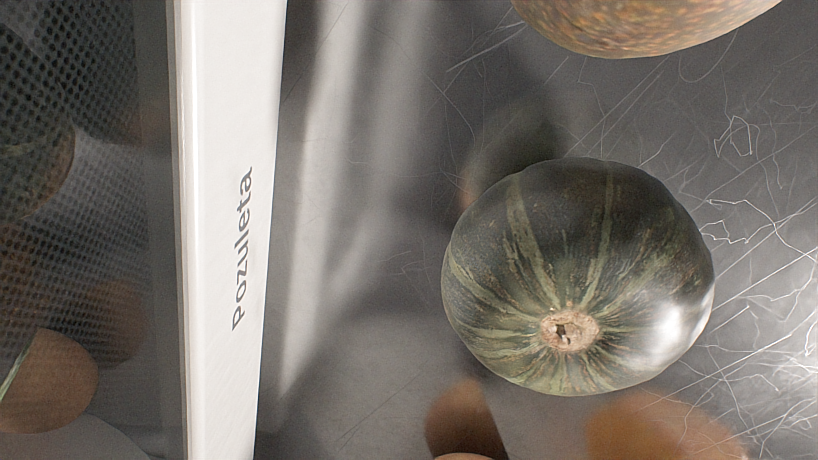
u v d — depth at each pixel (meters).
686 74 0.153
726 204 0.170
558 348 0.140
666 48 0.103
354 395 0.248
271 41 0.143
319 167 0.192
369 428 0.257
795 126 0.155
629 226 0.124
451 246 0.151
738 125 0.157
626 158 0.169
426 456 0.260
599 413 0.224
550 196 0.129
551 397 0.225
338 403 0.253
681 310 0.129
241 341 0.188
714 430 0.217
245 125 0.141
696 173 0.167
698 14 0.088
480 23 0.157
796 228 0.169
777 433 0.211
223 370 0.177
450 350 0.223
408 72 0.168
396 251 0.203
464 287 0.144
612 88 0.159
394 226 0.198
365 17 0.163
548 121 0.168
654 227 0.124
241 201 0.151
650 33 0.094
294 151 0.190
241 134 0.140
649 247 0.124
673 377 0.207
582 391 0.149
